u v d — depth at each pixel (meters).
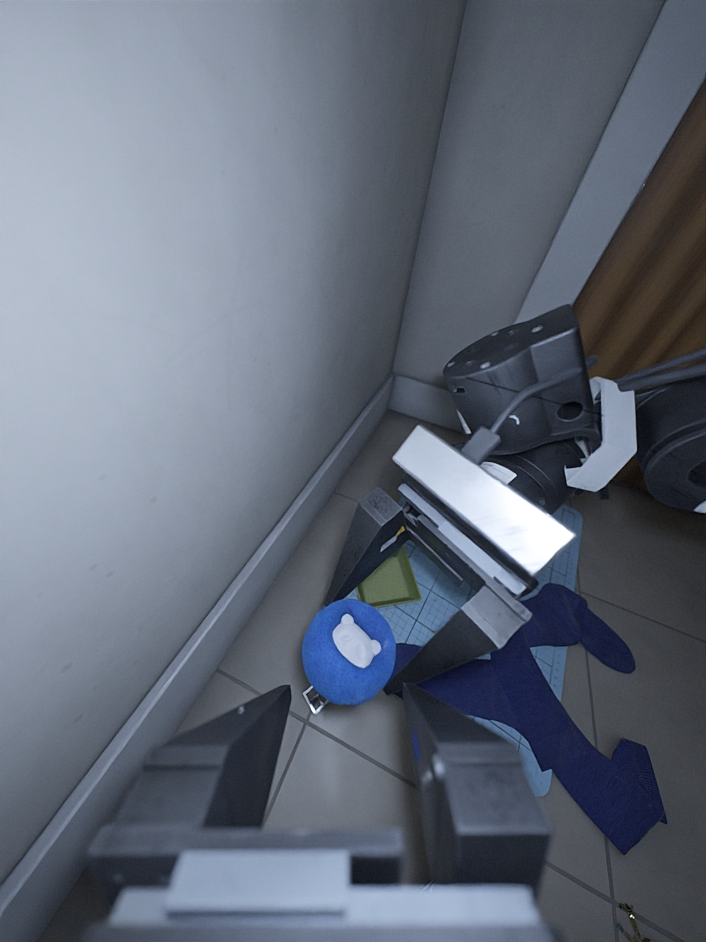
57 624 0.155
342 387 0.416
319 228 0.237
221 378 0.198
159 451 0.174
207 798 0.084
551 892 0.255
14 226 0.094
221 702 0.319
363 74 0.219
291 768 0.290
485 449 0.150
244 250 0.178
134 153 0.114
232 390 0.212
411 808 0.280
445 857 0.089
